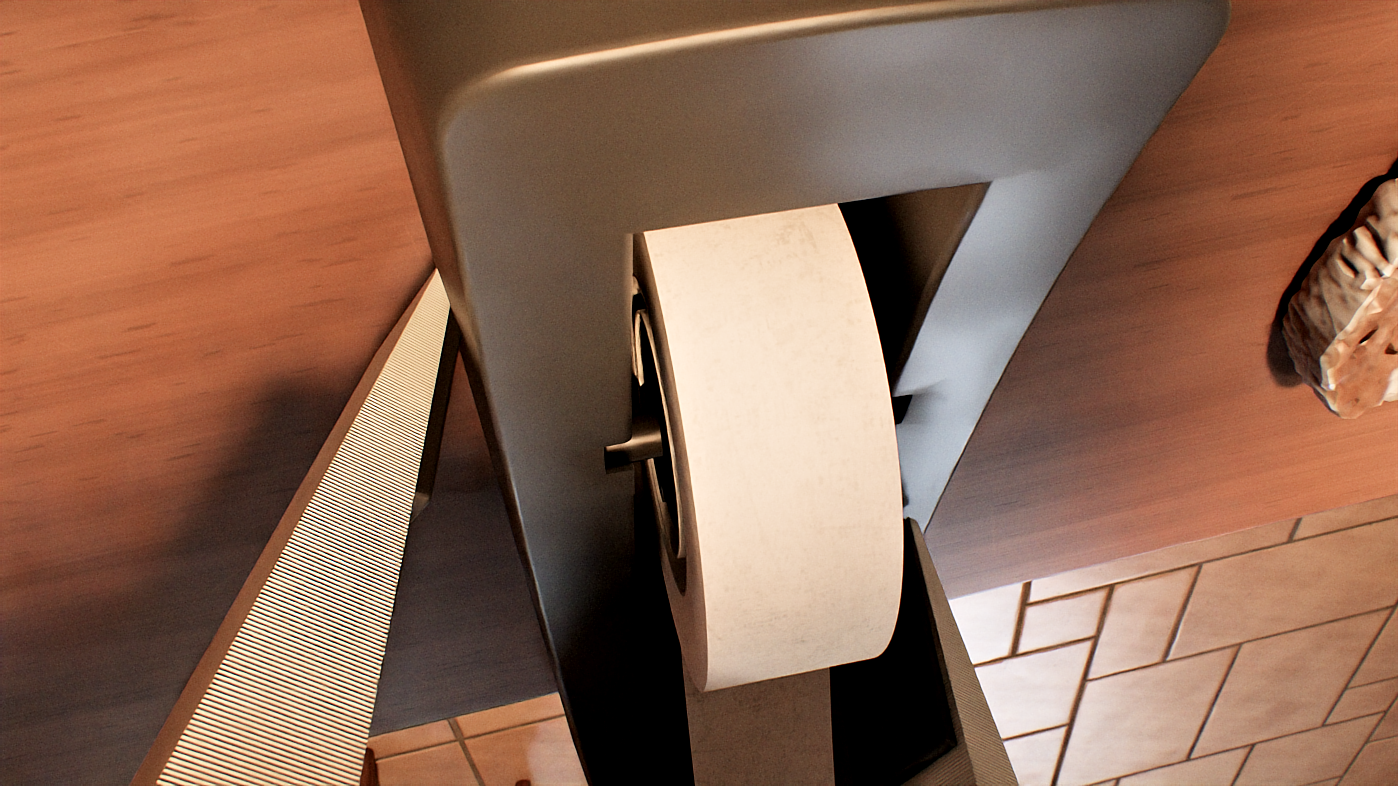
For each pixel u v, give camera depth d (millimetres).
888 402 107
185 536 180
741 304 107
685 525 115
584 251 85
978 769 122
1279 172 175
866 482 107
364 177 143
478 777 1772
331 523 89
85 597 185
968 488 214
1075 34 72
